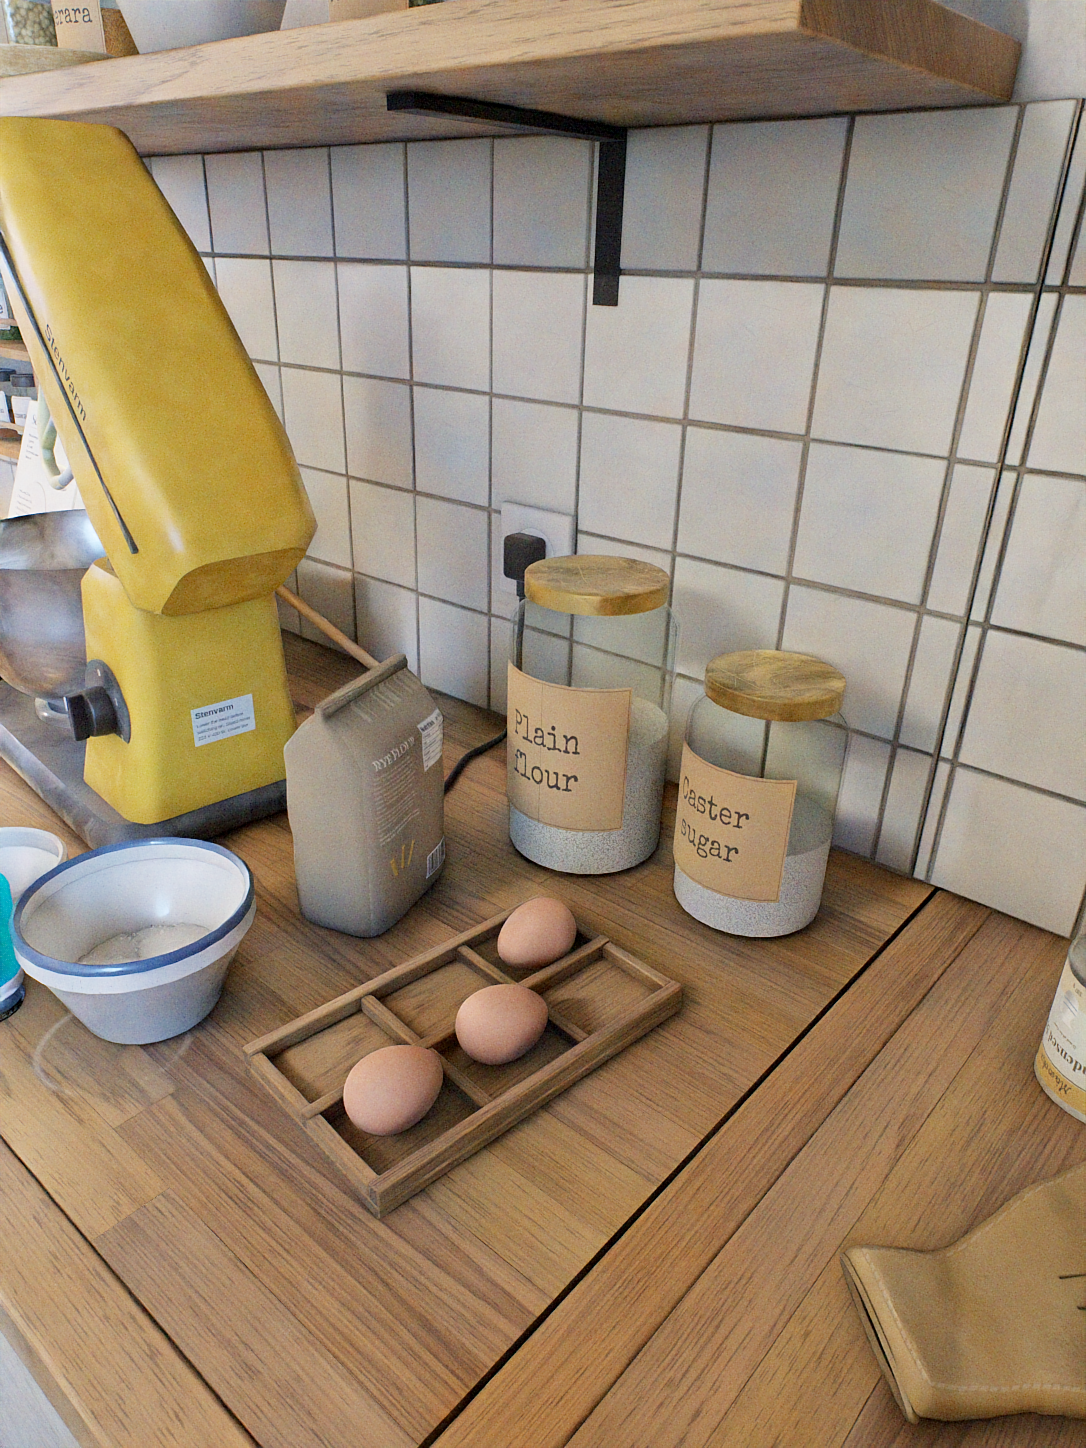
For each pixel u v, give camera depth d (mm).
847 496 714
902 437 676
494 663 1006
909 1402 408
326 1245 482
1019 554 651
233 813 800
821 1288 468
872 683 746
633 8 450
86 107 742
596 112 666
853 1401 423
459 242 871
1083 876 688
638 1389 425
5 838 717
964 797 726
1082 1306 443
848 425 698
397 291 937
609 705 700
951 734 718
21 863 719
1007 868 721
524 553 888
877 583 720
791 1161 535
